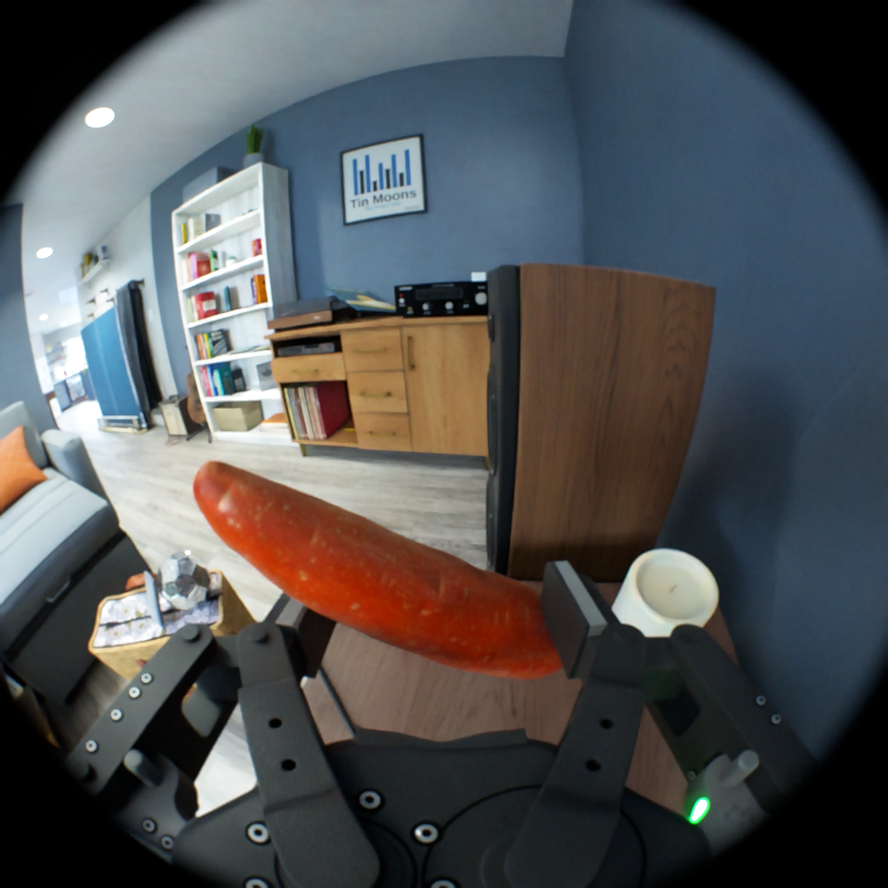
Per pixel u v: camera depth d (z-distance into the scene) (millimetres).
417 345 1407
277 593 999
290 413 1769
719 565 383
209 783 358
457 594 88
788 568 224
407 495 1519
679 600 159
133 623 503
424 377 1468
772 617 228
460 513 1383
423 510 1415
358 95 1153
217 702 54
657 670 55
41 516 568
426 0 479
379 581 76
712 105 207
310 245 1664
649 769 124
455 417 1526
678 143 361
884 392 99
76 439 910
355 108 1202
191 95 703
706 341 280
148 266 1904
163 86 511
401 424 1602
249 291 1846
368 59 902
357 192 1468
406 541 91
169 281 1939
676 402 316
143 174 1224
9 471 593
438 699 211
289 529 69
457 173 1344
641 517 391
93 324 2196
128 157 911
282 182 1419
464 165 1316
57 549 490
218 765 416
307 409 1734
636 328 286
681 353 290
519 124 1140
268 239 1455
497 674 101
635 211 690
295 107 1207
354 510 1432
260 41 530
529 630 99
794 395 242
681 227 469
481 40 783
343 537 75
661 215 543
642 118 453
